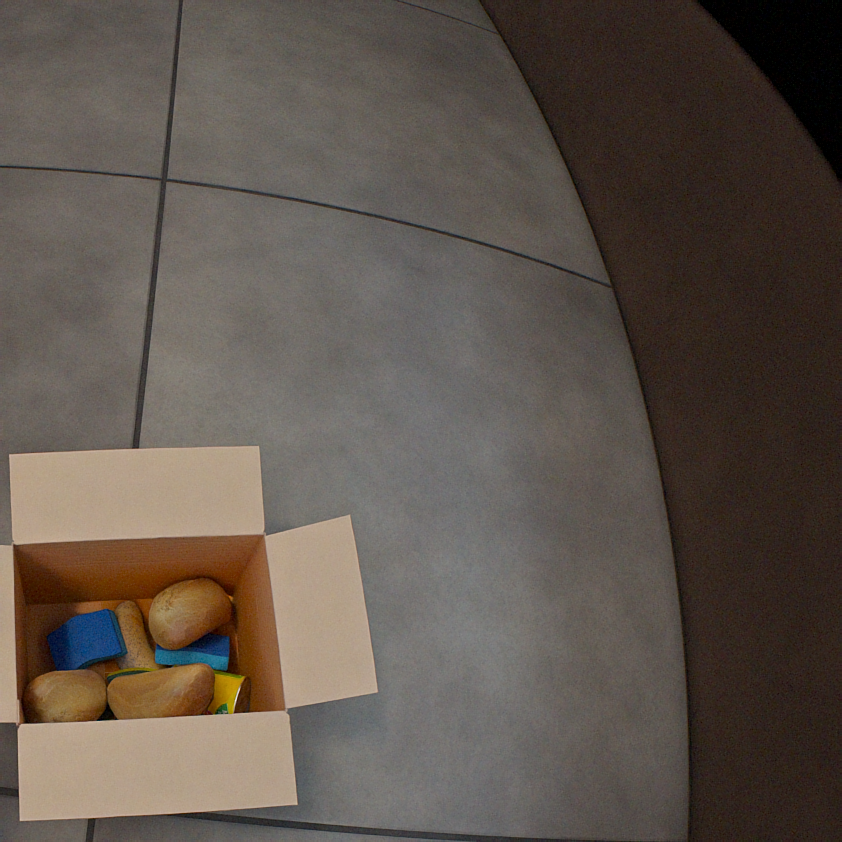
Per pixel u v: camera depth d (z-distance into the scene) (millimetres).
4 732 1133
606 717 1130
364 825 1093
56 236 1388
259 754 897
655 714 1129
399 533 1217
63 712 979
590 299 1378
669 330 1192
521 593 1189
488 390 1299
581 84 1334
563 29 1322
